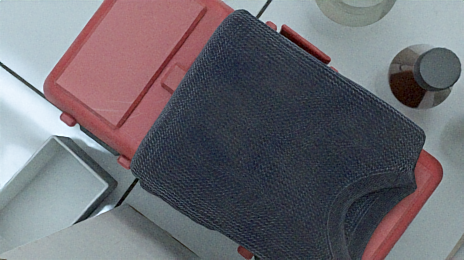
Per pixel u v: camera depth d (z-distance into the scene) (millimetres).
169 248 729
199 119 637
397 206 685
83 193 815
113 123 688
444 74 672
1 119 820
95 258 493
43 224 814
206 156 637
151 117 693
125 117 690
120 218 695
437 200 817
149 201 817
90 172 816
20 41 822
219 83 637
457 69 672
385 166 656
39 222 814
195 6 691
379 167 655
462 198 817
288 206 651
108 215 668
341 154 651
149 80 689
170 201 657
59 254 443
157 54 690
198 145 636
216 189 642
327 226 658
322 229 657
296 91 638
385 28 823
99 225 600
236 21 642
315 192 655
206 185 641
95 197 751
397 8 823
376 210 675
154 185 643
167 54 690
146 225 761
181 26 690
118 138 694
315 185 654
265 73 635
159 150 642
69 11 823
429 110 820
